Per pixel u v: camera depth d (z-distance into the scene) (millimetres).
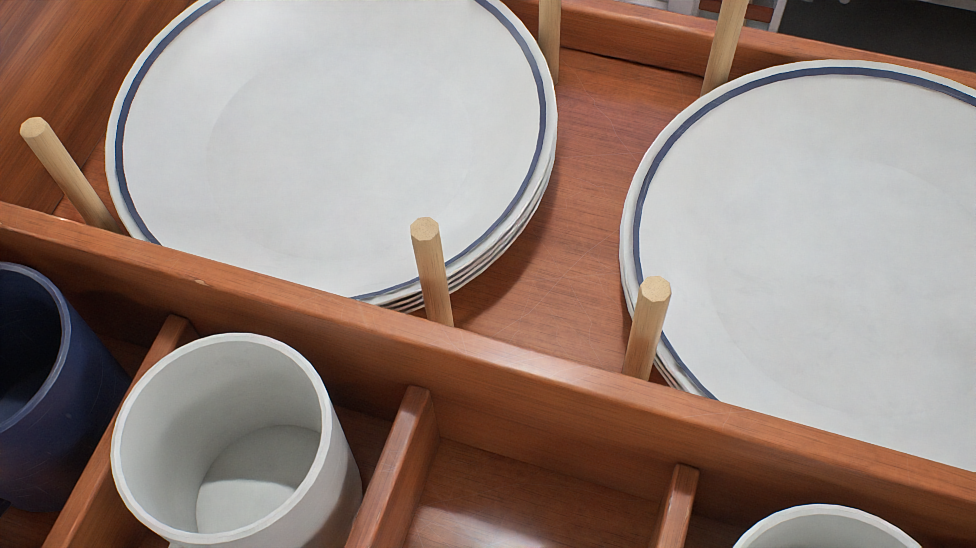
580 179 513
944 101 484
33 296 410
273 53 539
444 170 497
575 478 431
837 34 2211
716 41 476
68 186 435
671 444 360
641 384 345
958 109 481
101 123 536
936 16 2224
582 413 362
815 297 456
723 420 337
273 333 397
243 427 437
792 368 438
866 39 2199
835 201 482
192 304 399
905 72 489
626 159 518
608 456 393
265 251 476
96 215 458
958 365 435
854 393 431
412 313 477
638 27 526
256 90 529
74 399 382
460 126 511
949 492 321
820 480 343
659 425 348
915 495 328
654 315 360
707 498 397
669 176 473
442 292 408
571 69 552
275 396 416
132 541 416
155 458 383
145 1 547
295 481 430
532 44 503
